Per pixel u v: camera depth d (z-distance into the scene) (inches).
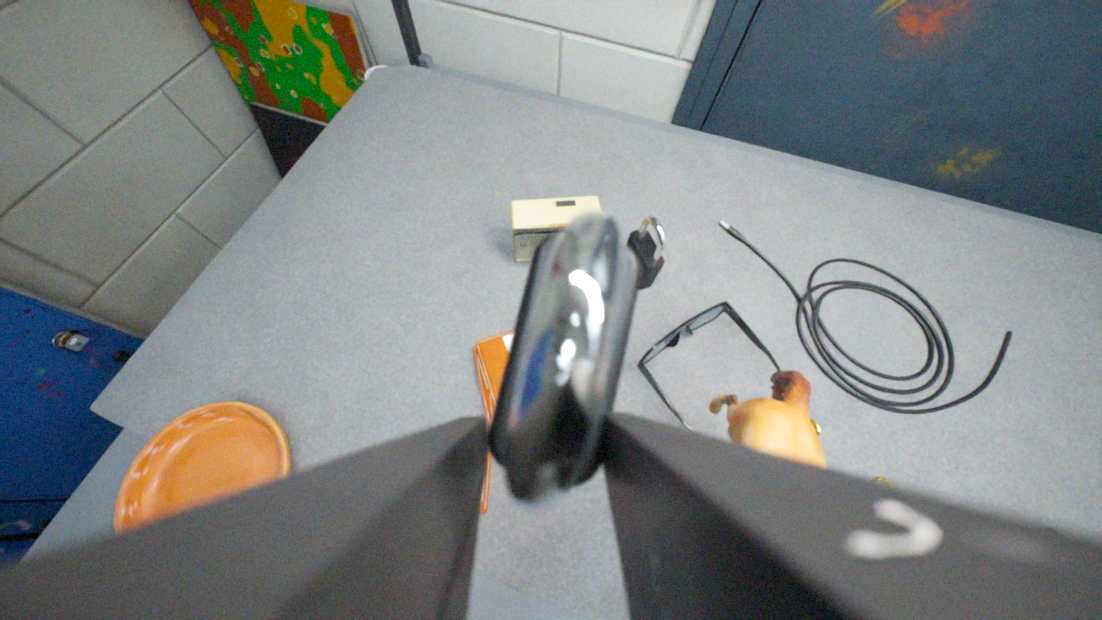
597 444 3.40
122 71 36.95
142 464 15.41
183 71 41.69
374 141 24.63
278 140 49.19
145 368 18.25
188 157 44.71
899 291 21.19
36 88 32.19
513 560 15.18
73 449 27.44
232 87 46.82
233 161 49.80
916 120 26.89
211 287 20.17
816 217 23.26
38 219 34.73
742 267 21.51
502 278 20.68
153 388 17.54
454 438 2.42
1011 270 22.07
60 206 35.83
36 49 31.52
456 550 2.25
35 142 33.11
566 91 34.83
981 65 23.21
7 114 31.18
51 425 25.79
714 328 19.83
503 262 21.12
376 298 19.91
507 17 31.09
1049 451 17.71
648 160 24.82
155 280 45.50
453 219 22.26
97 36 34.61
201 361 18.08
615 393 3.49
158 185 42.75
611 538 15.62
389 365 18.41
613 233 2.00
